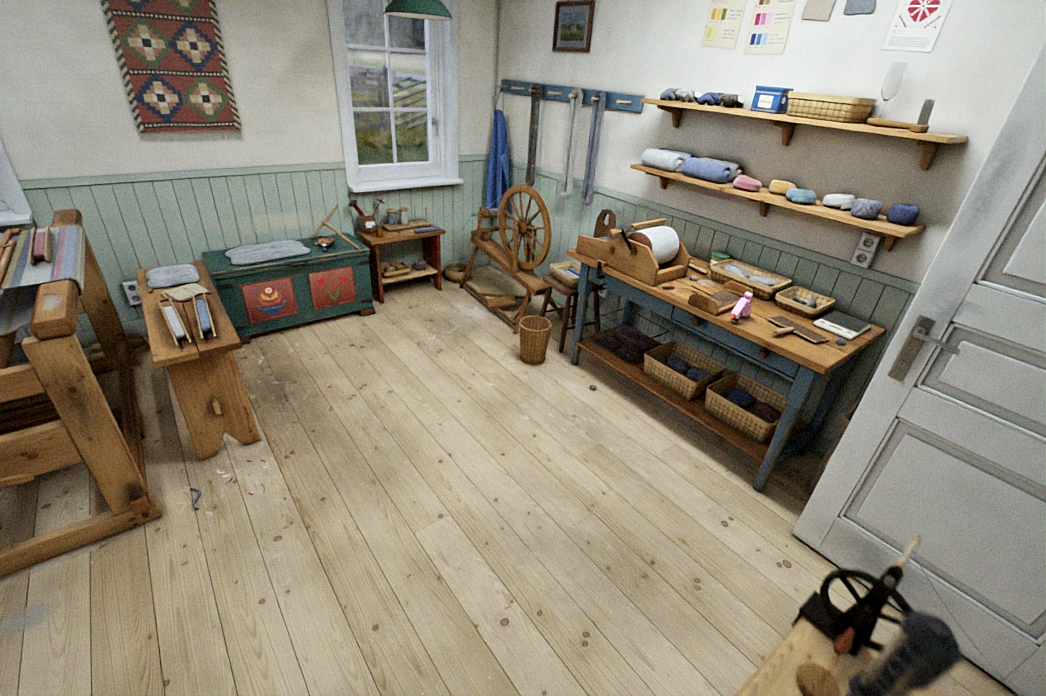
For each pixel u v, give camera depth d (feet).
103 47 7.857
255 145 9.783
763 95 6.866
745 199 8.032
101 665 4.711
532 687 4.828
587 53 9.807
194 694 4.562
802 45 6.781
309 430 7.882
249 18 8.837
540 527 6.530
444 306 12.167
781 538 6.627
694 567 6.147
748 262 8.283
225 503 6.512
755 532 6.689
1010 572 4.797
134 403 7.439
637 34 8.795
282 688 4.664
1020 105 3.901
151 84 8.395
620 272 8.088
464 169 12.913
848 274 7.101
